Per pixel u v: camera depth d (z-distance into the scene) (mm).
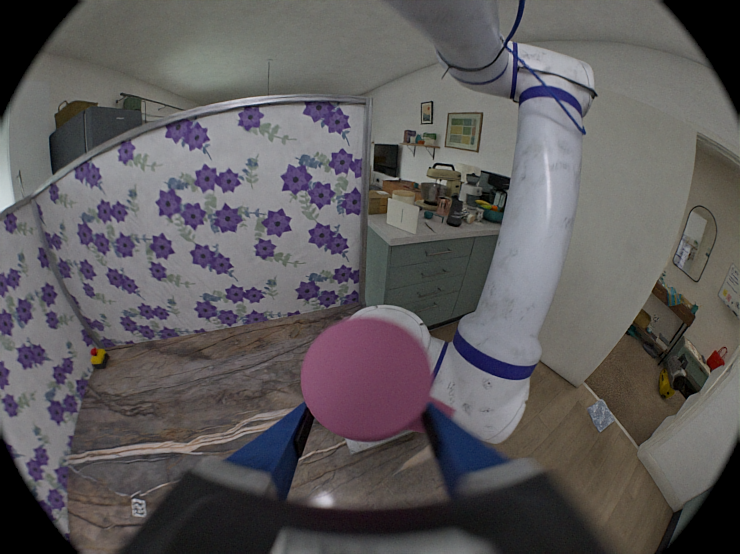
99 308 446
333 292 856
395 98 3017
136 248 458
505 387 270
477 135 1855
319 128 533
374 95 3632
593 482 538
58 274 279
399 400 86
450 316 1696
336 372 94
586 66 137
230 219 569
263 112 450
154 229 467
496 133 1647
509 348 267
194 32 690
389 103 3225
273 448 65
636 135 479
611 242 853
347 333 106
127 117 591
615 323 901
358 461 421
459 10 66
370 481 379
